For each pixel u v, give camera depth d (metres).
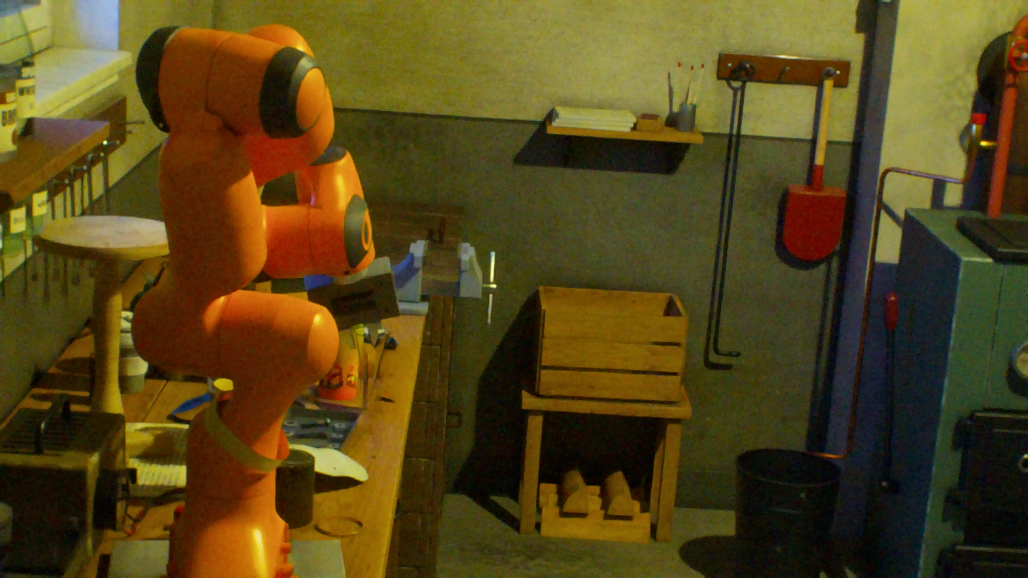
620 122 4.570
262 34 1.986
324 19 4.634
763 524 4.271
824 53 4.675
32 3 3.343
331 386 2.962
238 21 4.632
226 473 2.065
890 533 4.269
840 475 4.297
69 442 2.251
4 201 1.970
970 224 4.024
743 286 4.840
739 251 4.814
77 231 2.516
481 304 4.843
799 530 4.256
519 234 4.793
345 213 2.240
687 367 4.899
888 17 4.510
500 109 4.703
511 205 4.772
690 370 4.901
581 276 4.826
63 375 2.998
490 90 4.689
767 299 4.851
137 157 3.718
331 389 2.963
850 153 4.747
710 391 4.918
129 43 3.560
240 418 2.044
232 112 1.879
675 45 4.664
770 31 4.658
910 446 4.131
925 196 4.529
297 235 2.231
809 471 4.456
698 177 4.758
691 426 4.945
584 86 4.690
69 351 3.136
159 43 1.902
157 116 1.917
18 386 2.849
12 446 2.221
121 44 3.483
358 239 2.245
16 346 2.821
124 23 3.499
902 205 4.534
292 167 2.088
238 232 1.918
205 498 2.077
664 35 4.657
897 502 4.220
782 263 4.825
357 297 2.416
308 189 2.288
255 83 1.861
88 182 3.061
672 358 4.600
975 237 3.942
